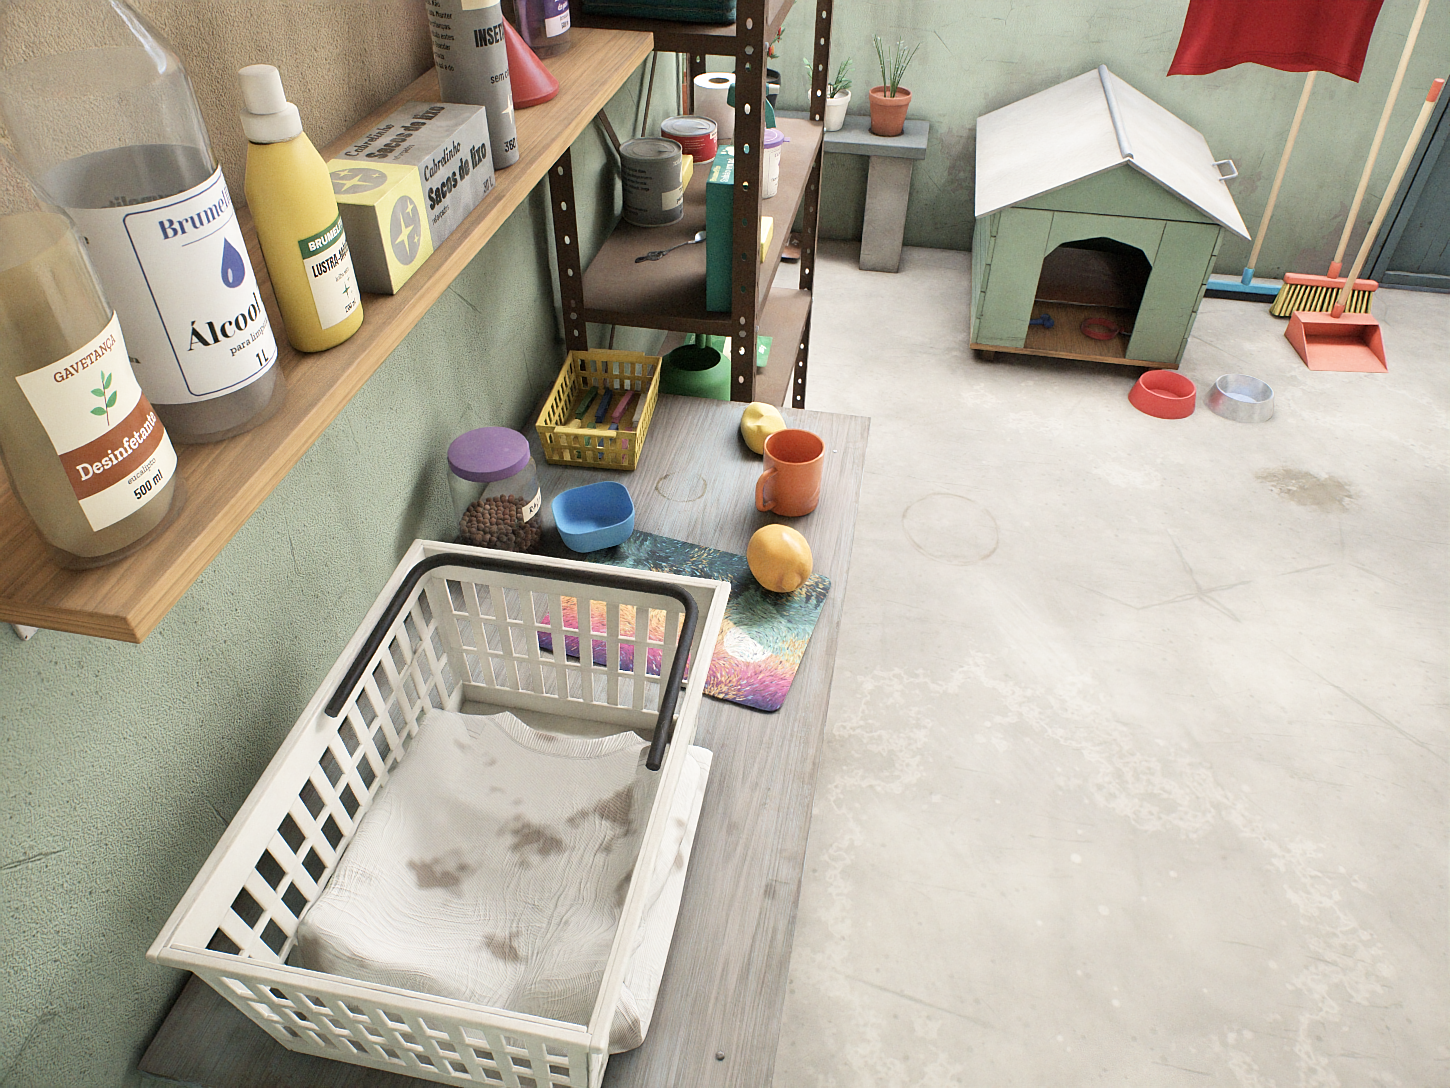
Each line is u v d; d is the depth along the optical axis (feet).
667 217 5.874
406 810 3.052
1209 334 10.969
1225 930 5.797
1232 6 7.291
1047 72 11.026
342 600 3.494
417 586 3.241
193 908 2.317
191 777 2.804
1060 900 5.928
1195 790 6.517
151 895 2.702
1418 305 11.515
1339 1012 5.450
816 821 6.316
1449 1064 5.252
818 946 5.702
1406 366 10.505
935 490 8.854
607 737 3.444
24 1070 2.339
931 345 10.735
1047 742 6.796
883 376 10.260
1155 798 6.468
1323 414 9.815
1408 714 7.008
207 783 2.879
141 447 1.601
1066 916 5.853
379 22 3.245
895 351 10.634
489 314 4.427
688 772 3.196
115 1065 2.649
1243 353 10.672
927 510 8.644
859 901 5.911
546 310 5.137
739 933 2.975
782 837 3.219
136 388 1.604
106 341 1.503
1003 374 10.311
